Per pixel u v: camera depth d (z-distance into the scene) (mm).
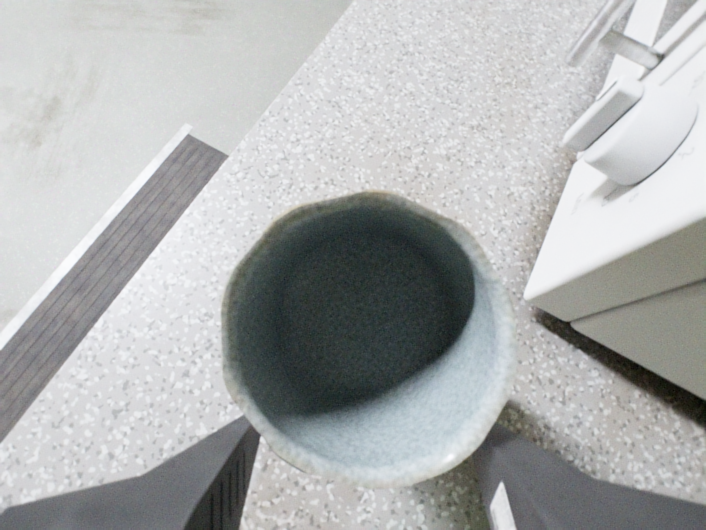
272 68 1434
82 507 76
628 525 69
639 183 169
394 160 270
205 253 236
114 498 79
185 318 222
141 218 1196
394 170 268
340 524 196
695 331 174
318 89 284
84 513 74
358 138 273
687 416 232
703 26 187
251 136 266
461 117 288
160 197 1225
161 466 91
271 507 196
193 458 95
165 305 223
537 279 220
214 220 243
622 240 158
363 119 279
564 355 237
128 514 74
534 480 83
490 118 291
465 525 202
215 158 1288
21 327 1061
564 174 281
